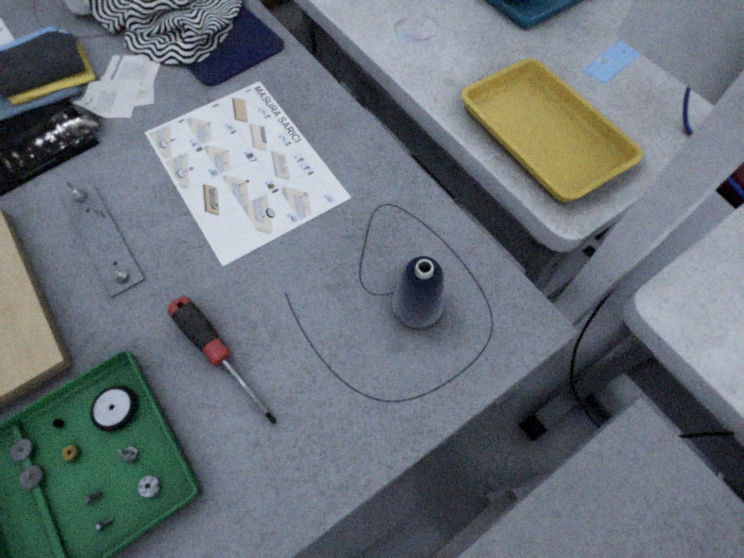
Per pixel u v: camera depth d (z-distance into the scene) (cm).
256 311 62.6
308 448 54.8
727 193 112.6
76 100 80.5
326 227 68.5
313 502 52.3
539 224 72.0
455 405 57.0
